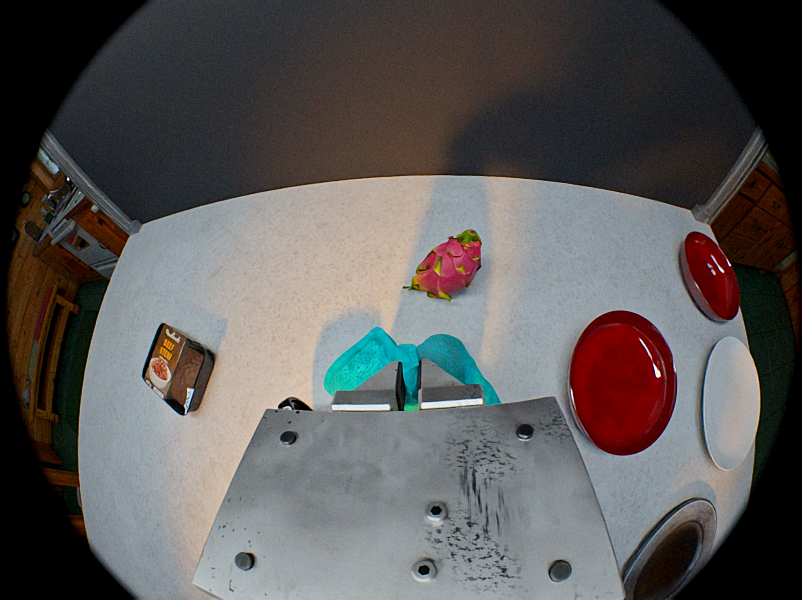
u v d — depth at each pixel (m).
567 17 0.203
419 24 0.266
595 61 0.255
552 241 0.465
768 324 0.807
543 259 0.453
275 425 0.098
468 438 0.087
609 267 0.432
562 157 0.461
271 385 0.418
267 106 0.396
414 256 0.482
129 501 0.323
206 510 0.330
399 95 0.390
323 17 0.250
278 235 0.543
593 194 0.503
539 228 0.479
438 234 0.495
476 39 0.279
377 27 0.273
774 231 0.549
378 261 0.486
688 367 0.332
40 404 0.971
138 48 0.183
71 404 1.196
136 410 0.418
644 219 0.466
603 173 0.468
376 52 0.314
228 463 0.368
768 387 0.653
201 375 0.404
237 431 0.390
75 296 1.767
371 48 0.307
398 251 0.490
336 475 0.078
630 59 0.222
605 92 0.301
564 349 0.388
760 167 0.345
